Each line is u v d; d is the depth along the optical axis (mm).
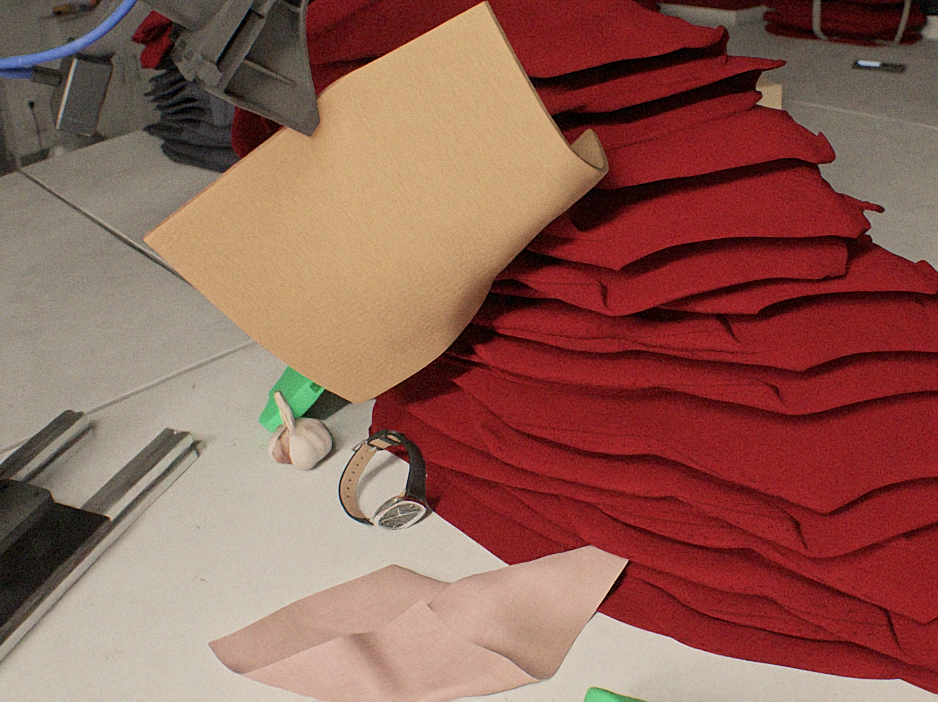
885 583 576
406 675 597
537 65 699
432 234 595
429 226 592
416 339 679
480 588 653
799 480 585
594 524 681
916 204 1403
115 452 846
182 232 580
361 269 619
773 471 594
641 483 633
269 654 619
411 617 631
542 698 593
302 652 572
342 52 835
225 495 790
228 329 1083
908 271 674
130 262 1285
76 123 456
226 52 488
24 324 1107
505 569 671
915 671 591
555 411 712
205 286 612
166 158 1777
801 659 608
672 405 698
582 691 599
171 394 947
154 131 1783
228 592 677
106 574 686
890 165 1573
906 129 1774
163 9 463
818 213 651
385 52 776
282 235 602
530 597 657
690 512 655
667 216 648
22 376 981
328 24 880
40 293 1197
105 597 662
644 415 690
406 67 543
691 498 612
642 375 669
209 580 689
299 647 627
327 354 673
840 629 572
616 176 643
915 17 2548
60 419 841
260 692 588
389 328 660
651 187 694
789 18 2601
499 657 597
